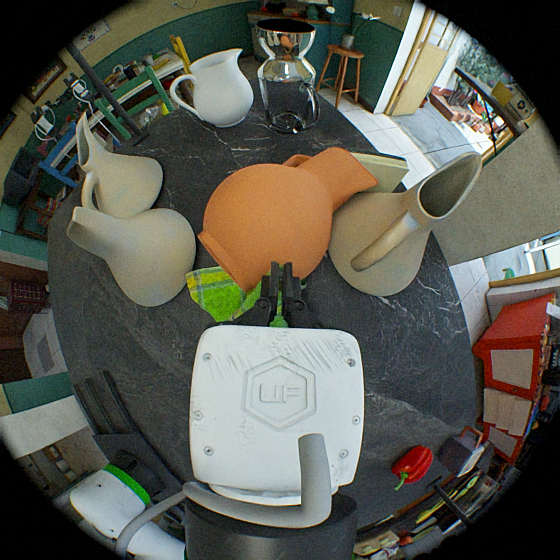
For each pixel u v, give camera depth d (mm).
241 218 187
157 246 266
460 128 1341
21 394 322
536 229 102
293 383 102
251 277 220
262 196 184
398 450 281
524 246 1122
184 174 369
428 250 328
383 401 301
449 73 764
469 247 294
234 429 83
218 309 320
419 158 1290
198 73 213
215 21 803
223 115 317
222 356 111
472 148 1299
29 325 1333
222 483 63
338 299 327
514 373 518
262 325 142
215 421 86
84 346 340
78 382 330
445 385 293
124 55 702
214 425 84
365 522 240
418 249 224
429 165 1280
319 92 1418
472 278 1154
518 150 74
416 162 1286
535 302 489
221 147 372
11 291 689
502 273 1128
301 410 92
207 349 114
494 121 1050
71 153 940
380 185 315
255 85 400
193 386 99
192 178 366
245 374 105
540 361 278
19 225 584
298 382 102
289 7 628
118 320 342
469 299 1139
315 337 121
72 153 923
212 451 75
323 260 335
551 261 851
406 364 307
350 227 273
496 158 130
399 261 241
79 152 190
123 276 250
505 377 608
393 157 262
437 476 247
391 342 314
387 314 320
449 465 199
